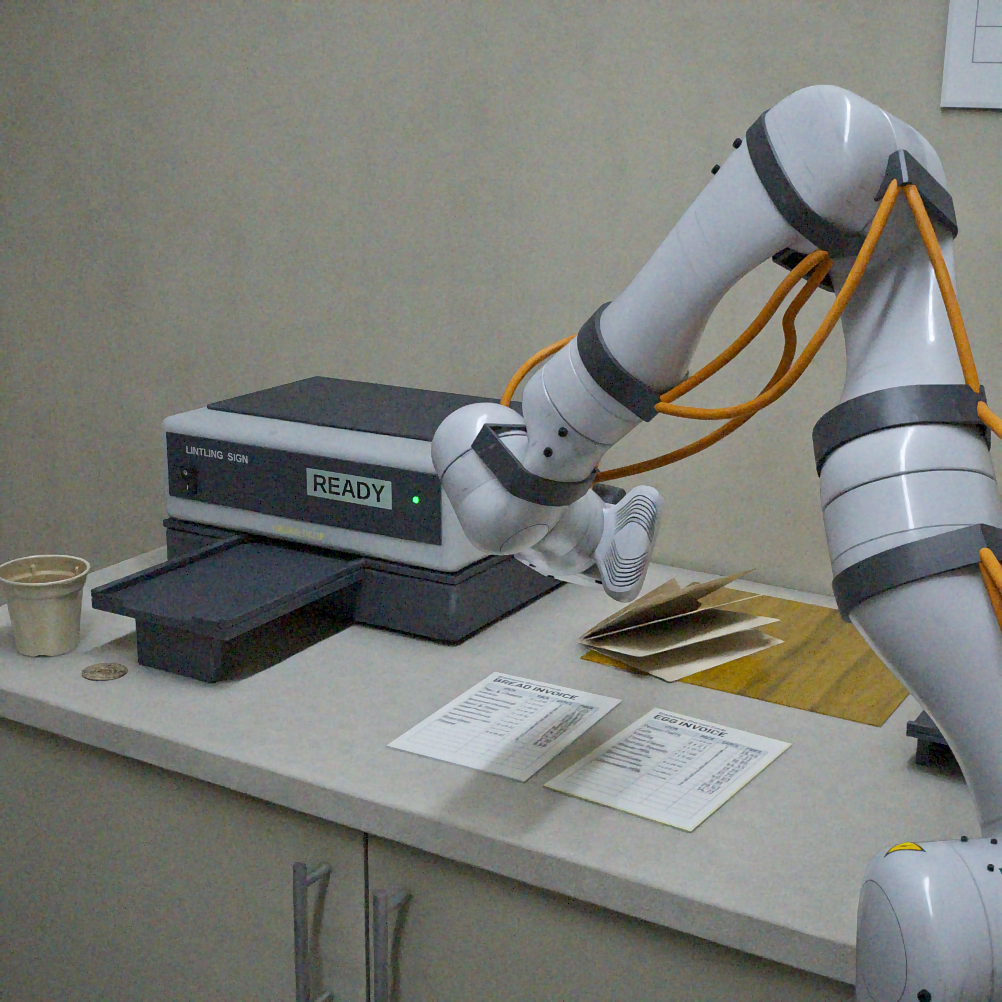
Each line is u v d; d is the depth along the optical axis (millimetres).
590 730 1411
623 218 1803
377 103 1941
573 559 1172
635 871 1166
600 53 1769
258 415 1741
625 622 1611
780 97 1673
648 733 1401
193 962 1468
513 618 1691
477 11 1838
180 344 2208
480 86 1860
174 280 2185
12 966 1619
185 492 1740
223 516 1722
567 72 1796
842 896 1135
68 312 2309
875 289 885
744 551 1823
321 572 1615
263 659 1567
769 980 1138
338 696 1479
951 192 1603
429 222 1943
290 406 1768
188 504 1746
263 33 2006
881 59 1608
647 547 1176
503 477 1009
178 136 2120
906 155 834
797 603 1744
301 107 2002
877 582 776
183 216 2149
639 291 933
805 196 840
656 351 933
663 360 937
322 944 1372
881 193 837
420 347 1994
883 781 1318
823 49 1637
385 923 1272
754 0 1663
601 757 1351
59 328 2327
